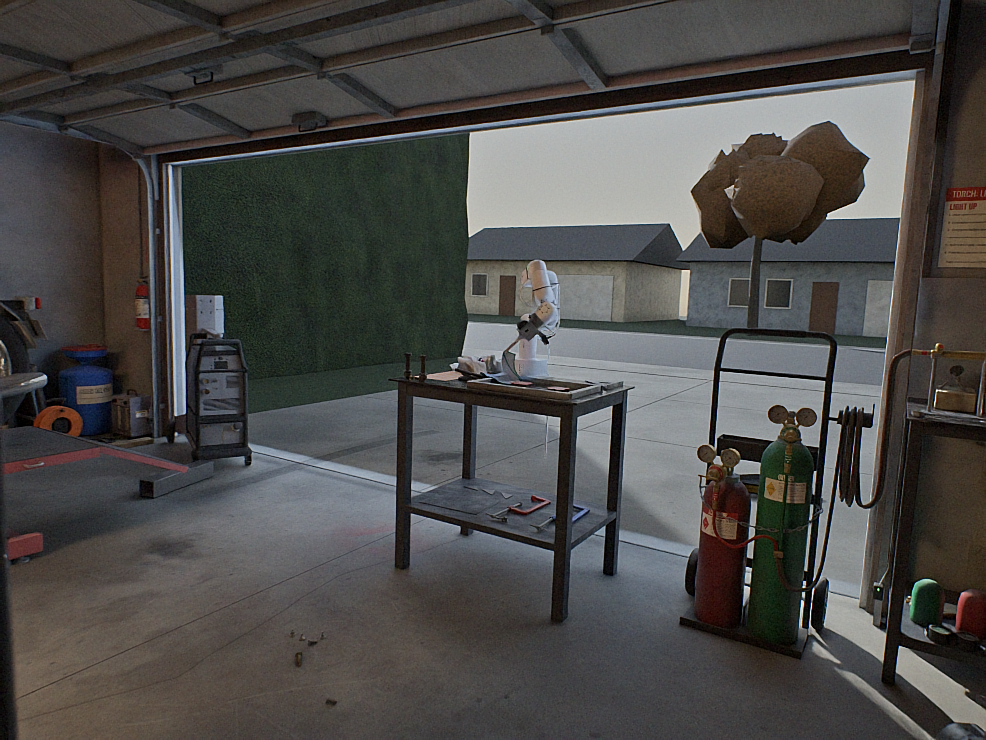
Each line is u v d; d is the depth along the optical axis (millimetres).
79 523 3352
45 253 5208
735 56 2608
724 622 2485
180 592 2650
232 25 2606
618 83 2878
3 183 4926
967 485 2473
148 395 5238
